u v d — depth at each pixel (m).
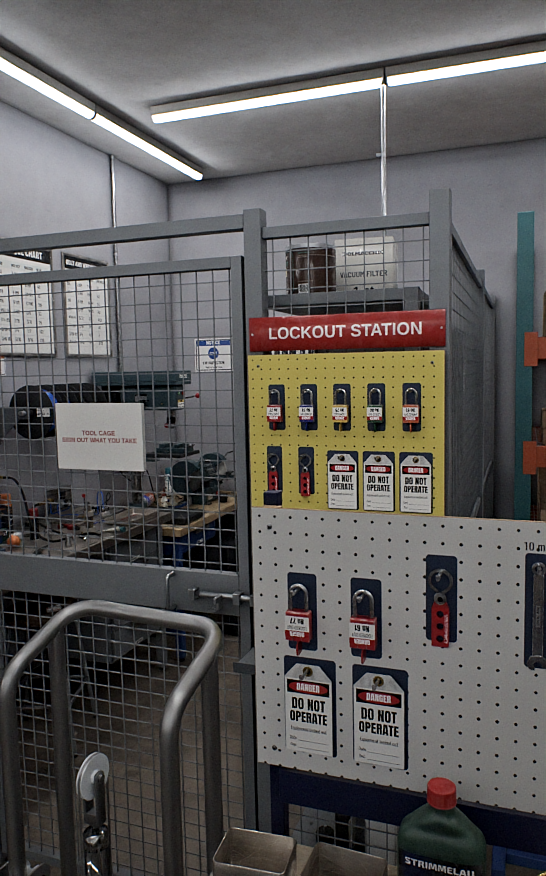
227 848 1.042
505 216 4.185
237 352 1.846
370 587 0.996
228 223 1.825
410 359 1.674
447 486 1.692
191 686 1.473
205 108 3.369
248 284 1.817
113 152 4.180
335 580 1.013
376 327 1.710
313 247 1.962
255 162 4.443
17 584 2.179
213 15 2.583
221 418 4.962
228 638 4.253
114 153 4.199
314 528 1.017
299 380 1.775
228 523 5.025
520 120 3.767
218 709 1.578
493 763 0.960
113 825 2.517
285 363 1.784
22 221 3.511
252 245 1.802
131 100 3.381
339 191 4.514
